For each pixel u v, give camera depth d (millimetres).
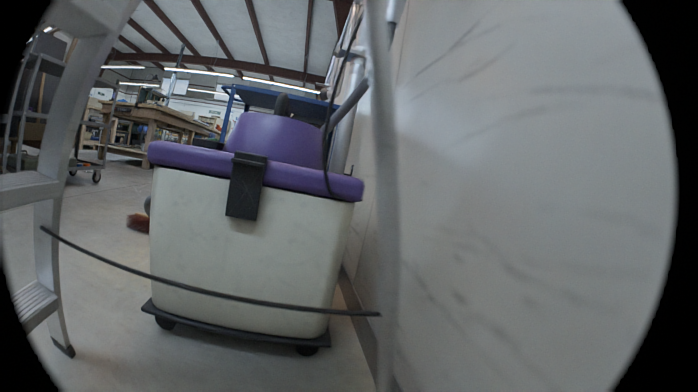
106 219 880
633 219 90
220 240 420
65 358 176
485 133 304
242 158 398
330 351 537
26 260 294
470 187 323
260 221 429
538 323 164
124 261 633
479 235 287
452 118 394
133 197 1373
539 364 141
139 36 5471
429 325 340
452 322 291
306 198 439
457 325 279
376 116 198
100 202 1053
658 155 63
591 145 142
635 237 85
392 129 198
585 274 130
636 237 84
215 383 345
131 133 5009
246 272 435
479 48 324
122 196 1311
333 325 657
